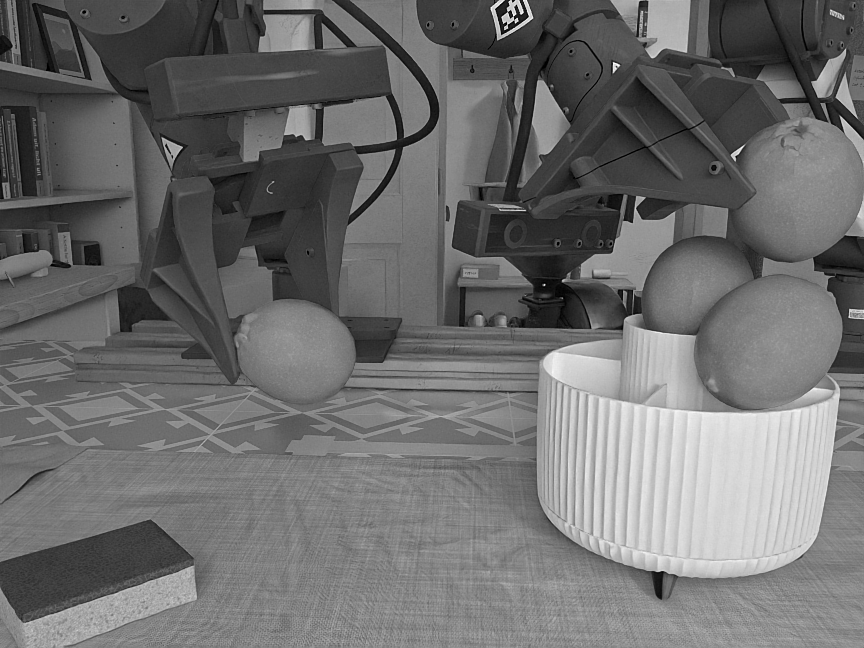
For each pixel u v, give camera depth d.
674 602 0.398
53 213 2.486
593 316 1.836
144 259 0.457
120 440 0.624
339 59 0.408
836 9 0.593
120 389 0.762
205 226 0.420
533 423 0.674
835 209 0.346
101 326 1.549
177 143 0.459
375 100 2.601
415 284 2.742
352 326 0.838
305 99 0.398
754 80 0.431
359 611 0.387
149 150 2.765
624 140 0.398
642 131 0.381
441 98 2.667
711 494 0.374
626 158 0.398
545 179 0.420
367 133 2.620
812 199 0.342
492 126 4.570
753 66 0.653
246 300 1.706
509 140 4.397
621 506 0.392
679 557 0.386
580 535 0.413
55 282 1.397
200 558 0.437
